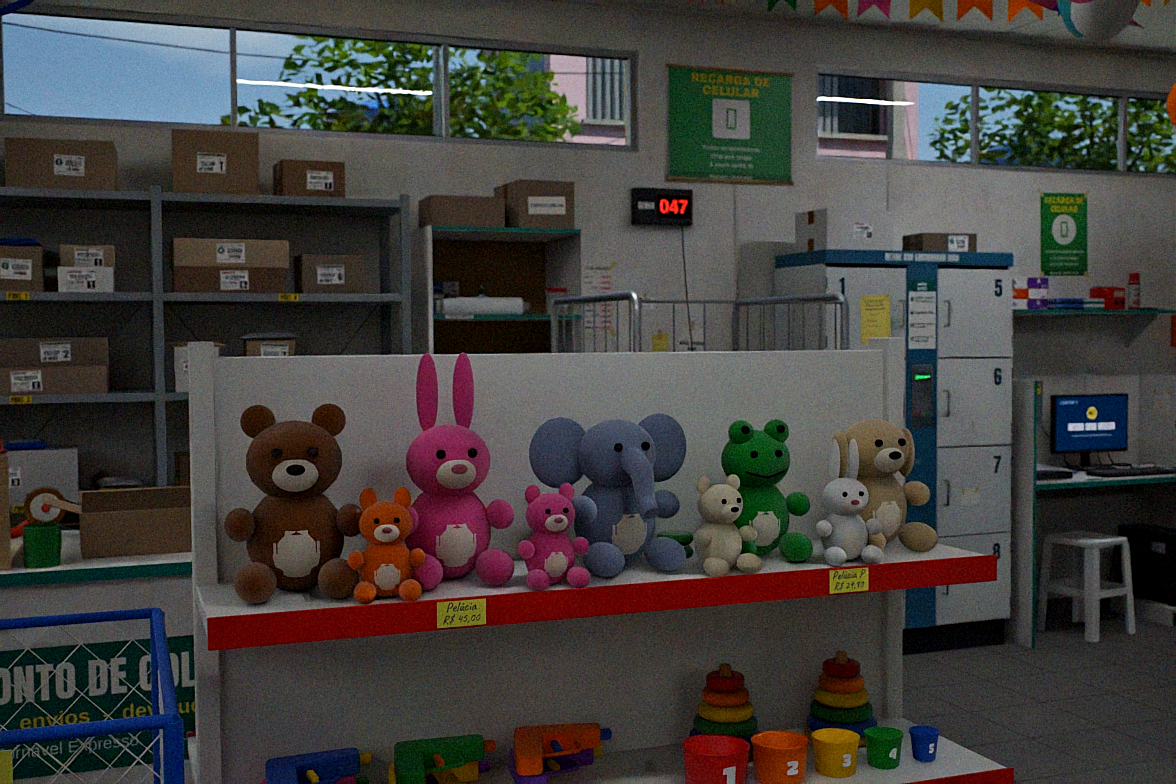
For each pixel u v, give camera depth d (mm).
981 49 6217
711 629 1948
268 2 5023
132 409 4903
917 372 5563
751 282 5823
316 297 4723
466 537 1642
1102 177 6508
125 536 3071
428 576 1579
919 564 1780
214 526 1669
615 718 1897
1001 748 4352
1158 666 5417
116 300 4480
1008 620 5891
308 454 1560
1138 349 6634
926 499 1889
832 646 2025
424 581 1580
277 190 4861
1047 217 6395
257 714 1712
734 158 5755
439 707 1801
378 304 5159
